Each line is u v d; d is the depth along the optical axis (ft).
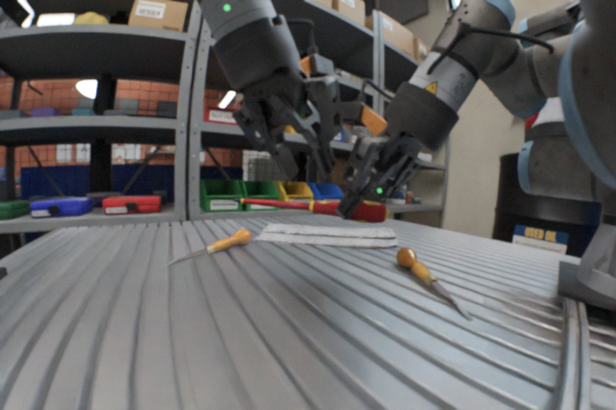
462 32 0.516
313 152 0.774
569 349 0.331
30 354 0.283
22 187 2.686
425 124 0.668
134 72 2.696
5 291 0.458
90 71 2.330
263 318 0.649
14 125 1.182
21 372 0.227
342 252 1.355
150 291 0.719
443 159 5.770
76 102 15.435
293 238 1.582
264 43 0.536
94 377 0.345
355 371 0.454
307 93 0.681
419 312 0.699
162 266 0.954
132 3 2.279
